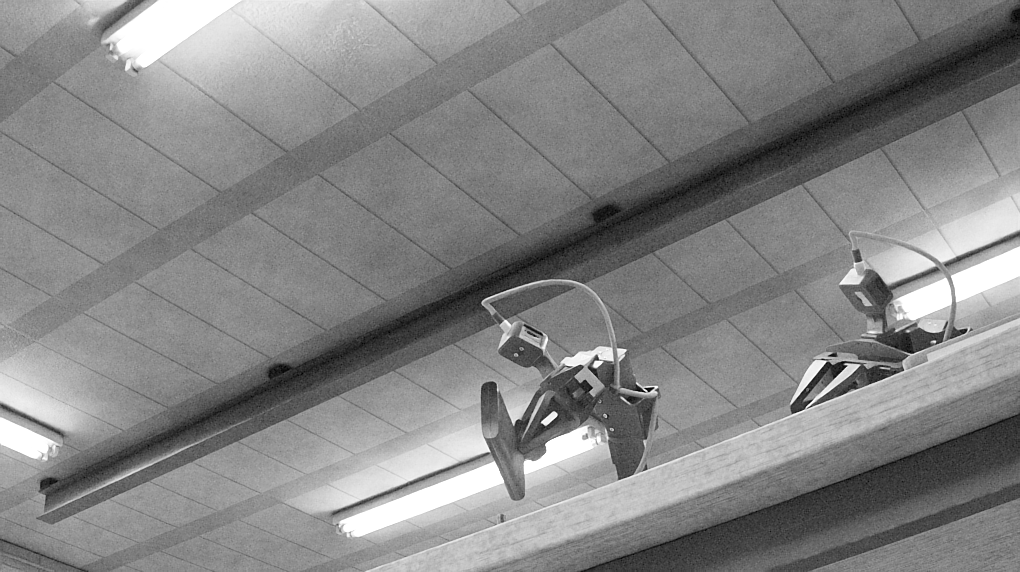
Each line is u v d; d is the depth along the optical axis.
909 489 0.688
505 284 3.688
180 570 5.456
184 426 4.296
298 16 2.842
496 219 3.532
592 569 0.792
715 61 3.072
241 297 3.747
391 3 2.835
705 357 4.250
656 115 3.222
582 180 3.419
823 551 0.704
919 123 3.089
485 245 3.629
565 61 3.036
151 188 3.297
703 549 0.751
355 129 3.178
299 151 3.228
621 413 1.557
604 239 3.534
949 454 0.683
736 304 3.992
